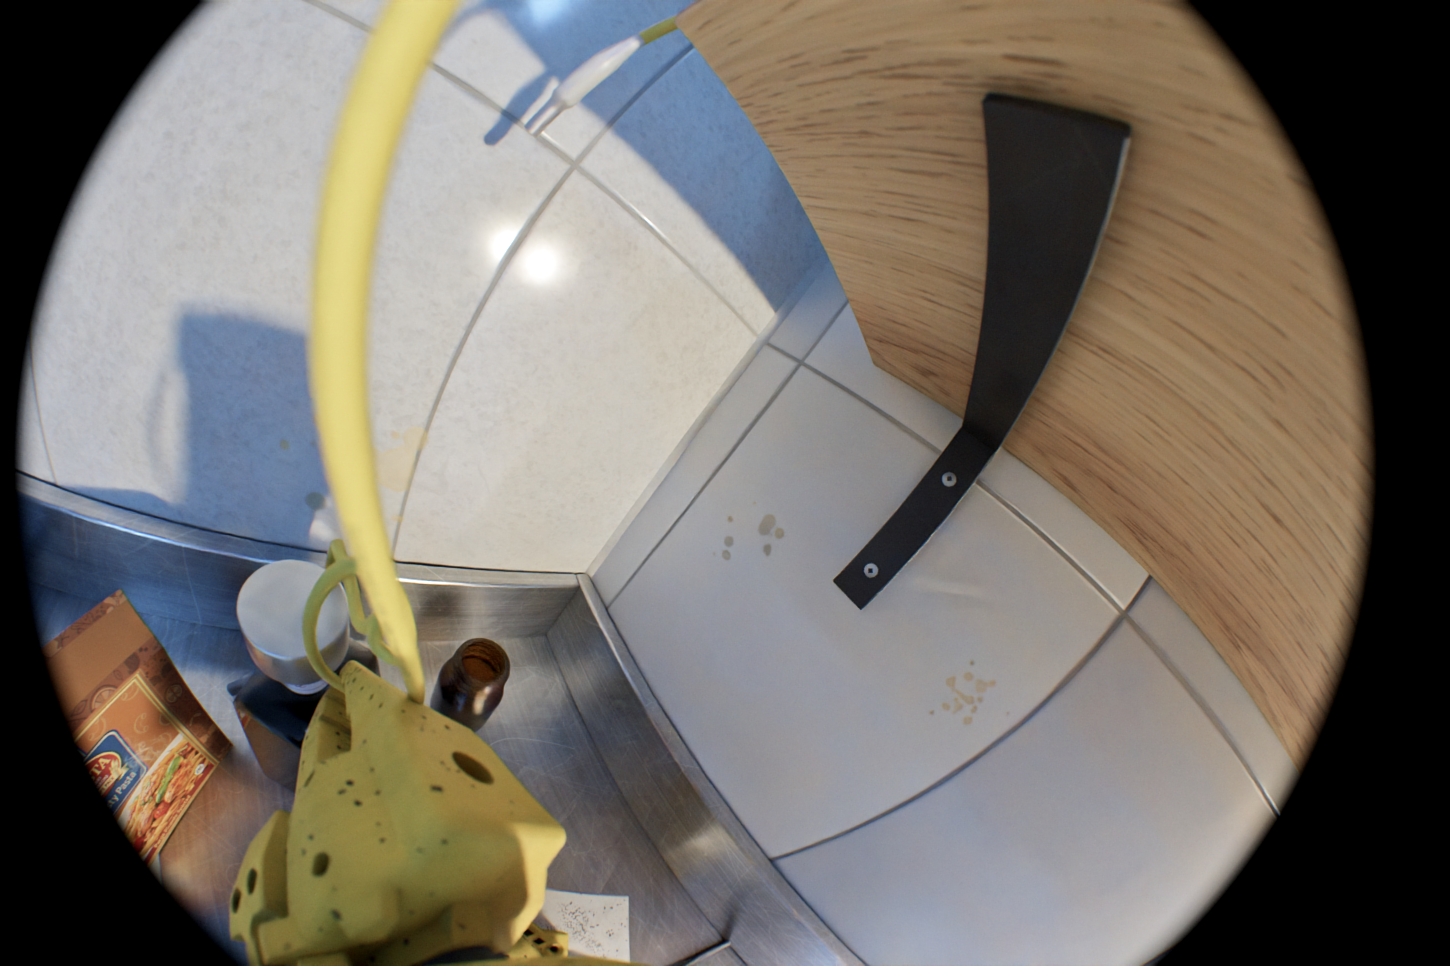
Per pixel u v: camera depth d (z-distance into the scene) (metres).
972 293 0.075
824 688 0.169
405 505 0.169
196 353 0.052
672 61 0.099
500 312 0.143
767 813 0.160
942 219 0.060
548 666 0.285
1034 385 0.076
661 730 0.209
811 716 0.168
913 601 0.154
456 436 0.167
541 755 0.204
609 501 0.273
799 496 0.210
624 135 0.117
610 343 0.190
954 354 0.111
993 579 0.131
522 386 0.174
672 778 0.189
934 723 0.127
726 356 0.247
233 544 0.090
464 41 0.055
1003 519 0.135
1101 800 0.053
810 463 0.211
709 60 0.051
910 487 0.170
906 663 0.147
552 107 0.063
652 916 0.122
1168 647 0.059
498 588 0.233
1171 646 0.058
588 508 0.264
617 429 0.233
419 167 0.082
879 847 0.113
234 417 0.077
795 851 0.139
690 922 0.125
